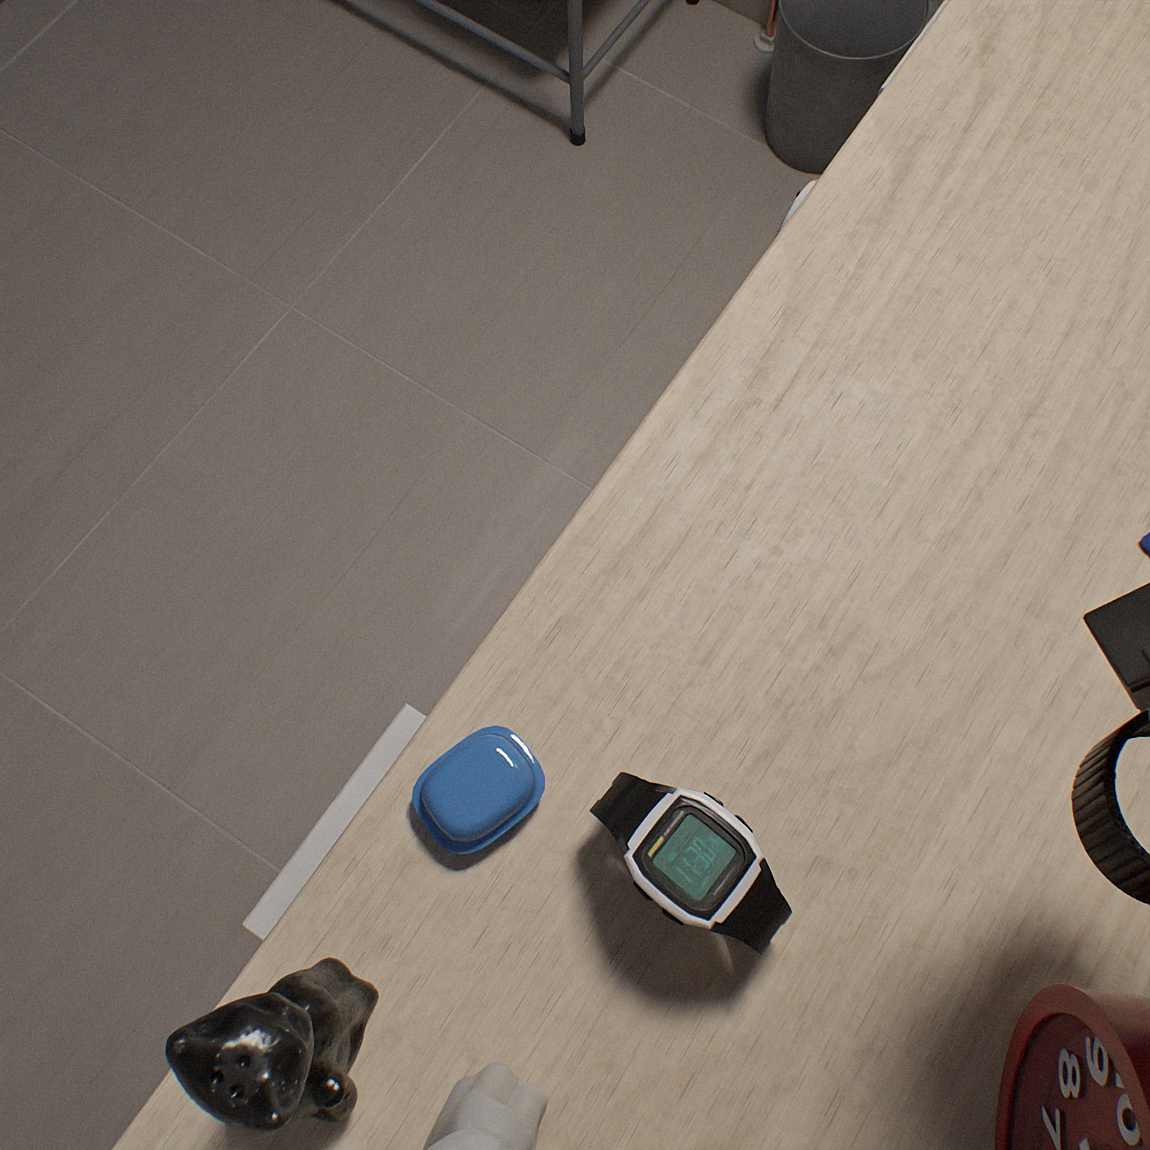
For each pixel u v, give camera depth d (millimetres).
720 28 1702
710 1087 395
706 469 475
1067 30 557
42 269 1545
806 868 420
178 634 1372
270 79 1660
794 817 426
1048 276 509
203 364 1499
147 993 1235
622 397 1490
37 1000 1232
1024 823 427
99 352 1503
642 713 439
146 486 1438
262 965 407
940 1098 395
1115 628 279
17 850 1285
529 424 1475
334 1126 390
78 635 1370
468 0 1715
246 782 1312
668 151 1626
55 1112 1195
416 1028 400
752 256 1567
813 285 507
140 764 1318
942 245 515
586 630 450
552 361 1507
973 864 421
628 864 374
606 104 1653
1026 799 430
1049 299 505
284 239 1567
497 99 1654
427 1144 363
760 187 1606
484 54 1681
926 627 453
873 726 439
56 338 1509
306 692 1349
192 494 1435
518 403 1485
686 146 1629
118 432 1463
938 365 493
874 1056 399
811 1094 395
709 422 483
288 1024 311
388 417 1476
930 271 510
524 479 1448
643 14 1710
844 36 1573
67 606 1383
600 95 1658
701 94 1660
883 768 433
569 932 411
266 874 1278
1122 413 486
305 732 1333
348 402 1482
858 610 455
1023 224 519
